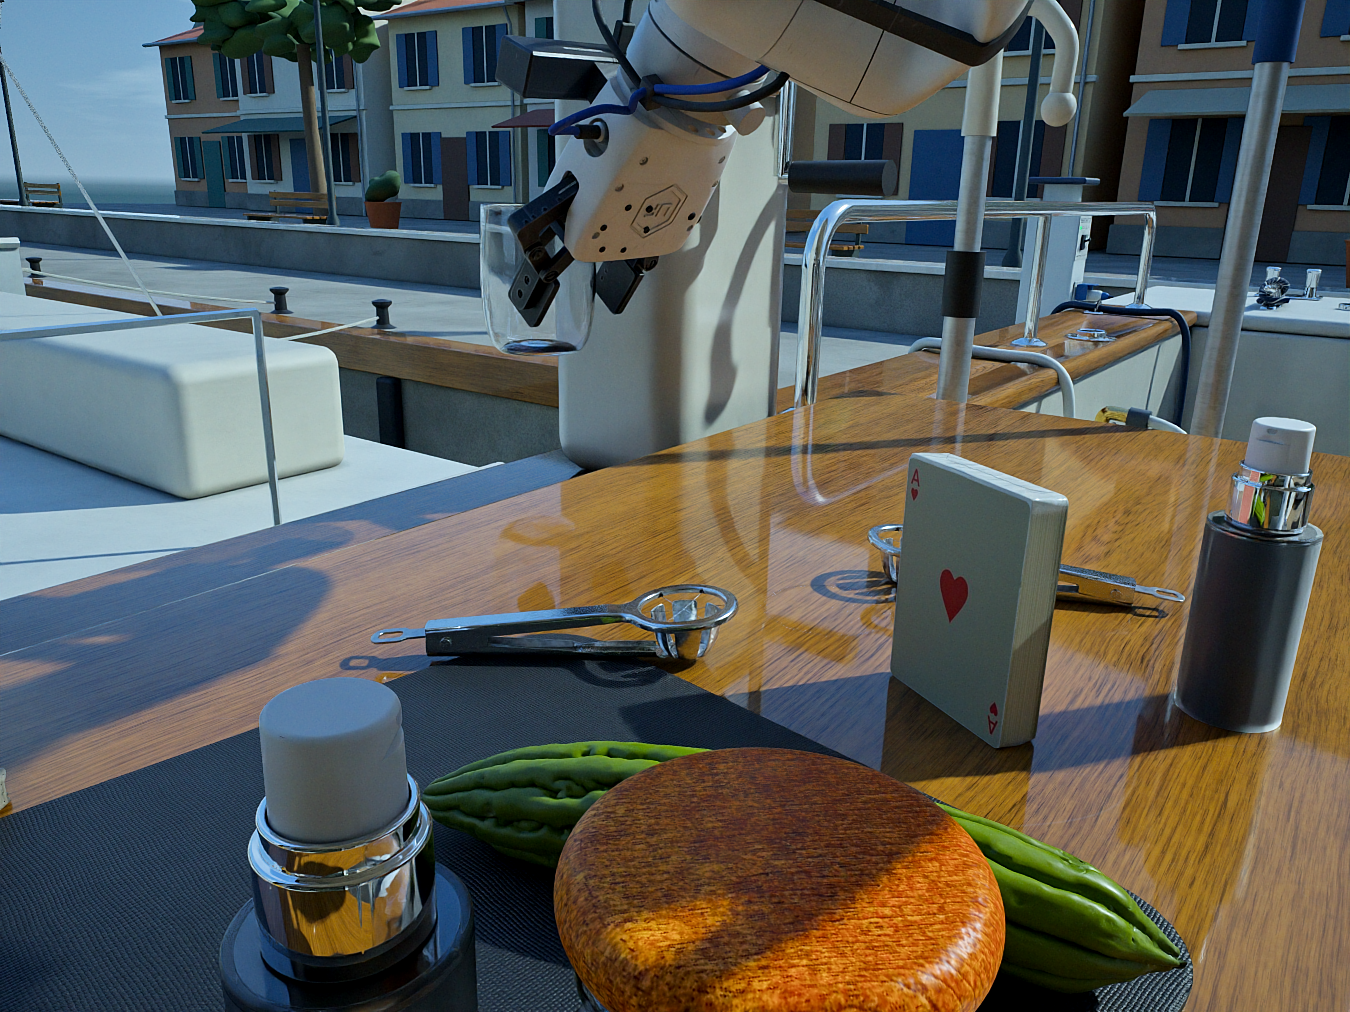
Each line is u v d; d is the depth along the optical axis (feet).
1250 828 1.003
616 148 1.863
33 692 1.213
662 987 0.343
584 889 0.386
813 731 1.165
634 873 0.393
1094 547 1.799
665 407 2.659
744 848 0.409
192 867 0.901
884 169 2.418
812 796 0.446
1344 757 1.136
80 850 0.921
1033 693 1.127
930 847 0.413
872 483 2.164
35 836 0.939
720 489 2.096
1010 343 5.682
